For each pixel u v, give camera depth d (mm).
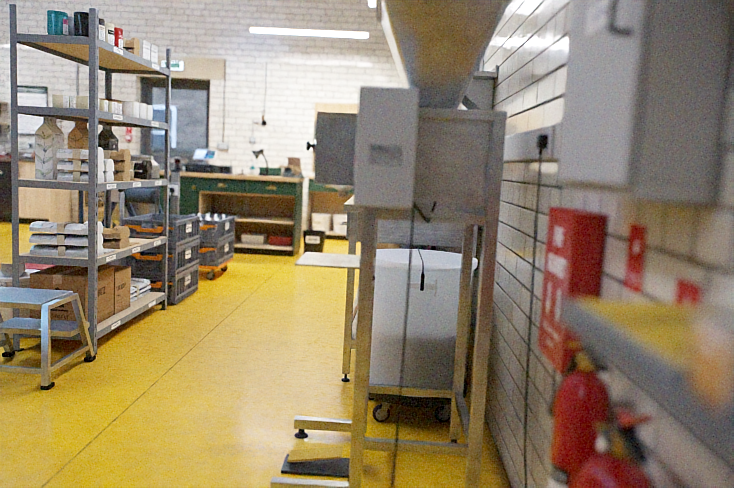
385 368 2899
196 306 4974
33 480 2259
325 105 9828
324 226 9725
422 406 2831
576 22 1343
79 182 3579
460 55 2089
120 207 5175
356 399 2127
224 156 9999
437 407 2957
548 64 2176
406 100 1798
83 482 2262
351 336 3422
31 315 3675
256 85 9861
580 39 1306
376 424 2894
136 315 4254
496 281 2935
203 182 7672
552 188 2026
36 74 9971
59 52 3982
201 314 4732
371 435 2774
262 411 2974
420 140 2065
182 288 5167
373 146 1815
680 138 1004
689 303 1081
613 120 1083
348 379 3442
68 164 3633
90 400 3002
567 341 1537
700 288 1046
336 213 10008
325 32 8529
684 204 1121
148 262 4939
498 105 3161
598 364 1260
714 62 990
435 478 2421
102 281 3878
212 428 2761
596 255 1512
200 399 3082
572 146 1318
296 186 7642
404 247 5259
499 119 2009
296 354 3875
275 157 9971
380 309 2882
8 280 3824
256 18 9751
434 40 2072
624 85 1041
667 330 741
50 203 9555
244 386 3287
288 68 9814
